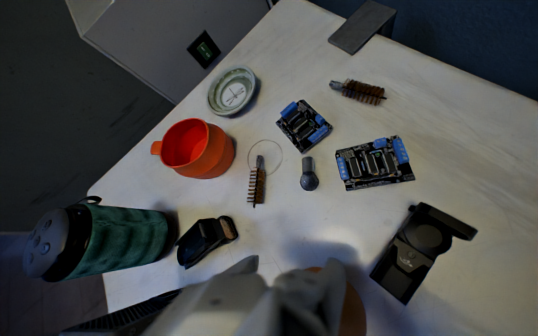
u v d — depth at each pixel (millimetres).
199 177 295
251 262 144
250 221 268
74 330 164
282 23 357
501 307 168
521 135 194
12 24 562
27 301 1725
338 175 243
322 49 308
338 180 241
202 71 497
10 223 931
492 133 202
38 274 191
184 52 447
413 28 353
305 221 241
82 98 751
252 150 302
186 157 336
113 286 323
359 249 213
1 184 805
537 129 191
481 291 174
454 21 300
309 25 332
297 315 56
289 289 77
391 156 209
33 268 193
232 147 306
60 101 724
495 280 173
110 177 411
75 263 198
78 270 203
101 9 351
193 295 89
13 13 551
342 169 222
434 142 217
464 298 176
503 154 194
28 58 618
